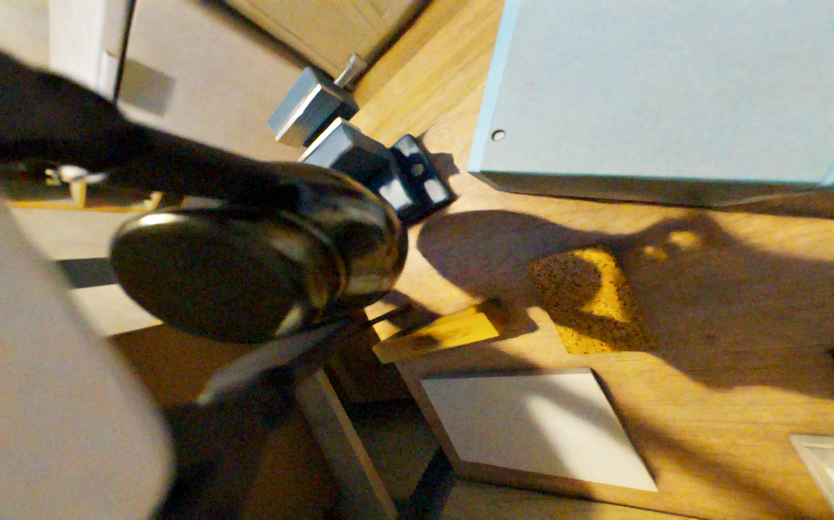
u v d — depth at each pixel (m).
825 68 0.082
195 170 0.068
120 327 1.527
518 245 0.226
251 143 1.323
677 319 0.182
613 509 0.223
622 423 0.212
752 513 0.182
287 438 0.295
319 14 0.938
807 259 0.147
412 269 0.290
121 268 0.077
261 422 0.057
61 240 1.527
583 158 0.119
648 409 0.201
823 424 0.157
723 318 0.170
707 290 0.171
